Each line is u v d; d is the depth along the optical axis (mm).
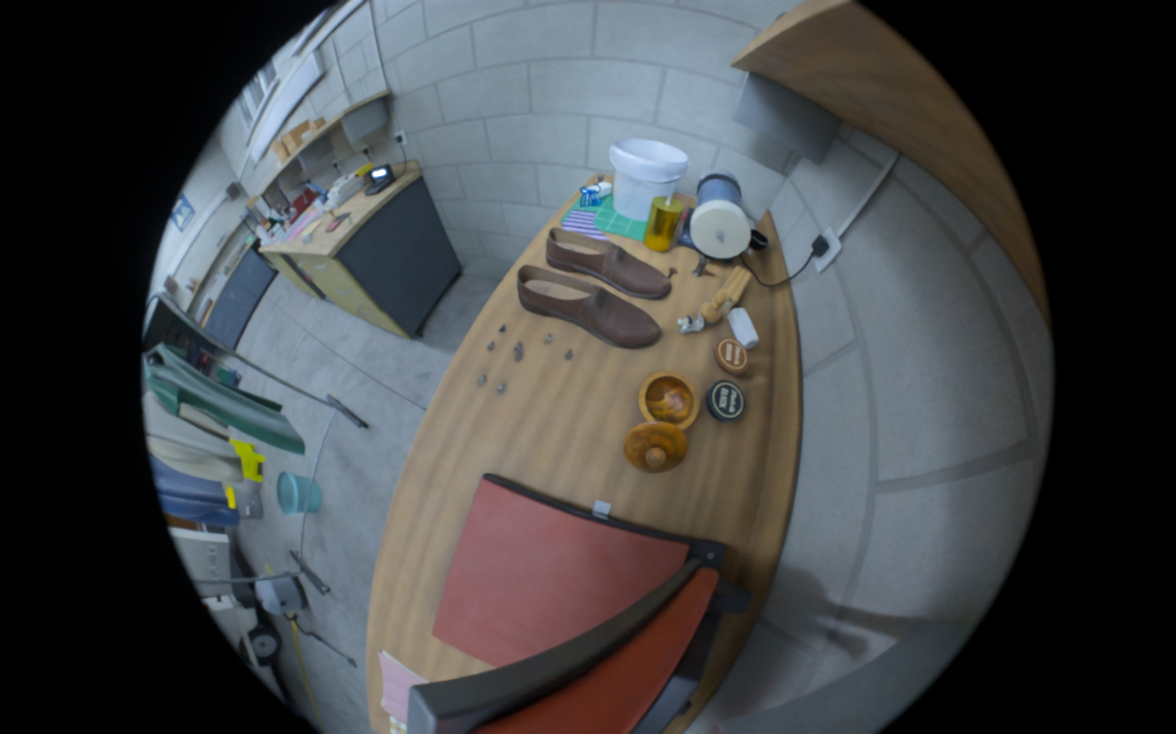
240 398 373
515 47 315
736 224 438
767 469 387
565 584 278
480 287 1621
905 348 163
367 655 152
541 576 280
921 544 66
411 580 274
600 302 430
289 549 654
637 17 196
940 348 105
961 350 73
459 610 240
